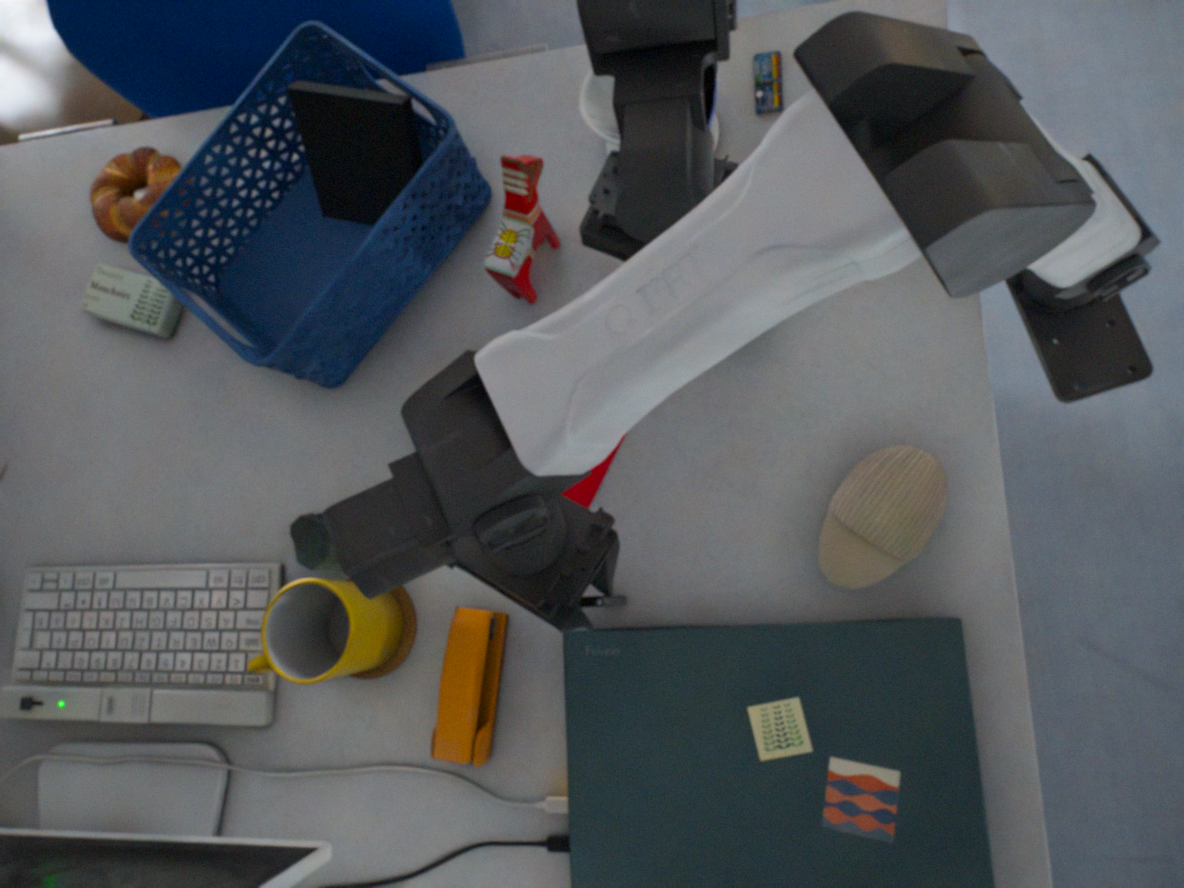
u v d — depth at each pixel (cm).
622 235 57.9
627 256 59.8
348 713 71.6
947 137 31.9
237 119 73.0
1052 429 142.1
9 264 89.8
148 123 89.0
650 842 62.1
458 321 76.2
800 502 66.3
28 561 82.0
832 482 66.0
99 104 146.1
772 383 68.5
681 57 45.3
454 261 77.4
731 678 62.9
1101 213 42.7
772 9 168.7
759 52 74.3
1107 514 137.8
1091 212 32.2
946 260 29.1
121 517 80.5
